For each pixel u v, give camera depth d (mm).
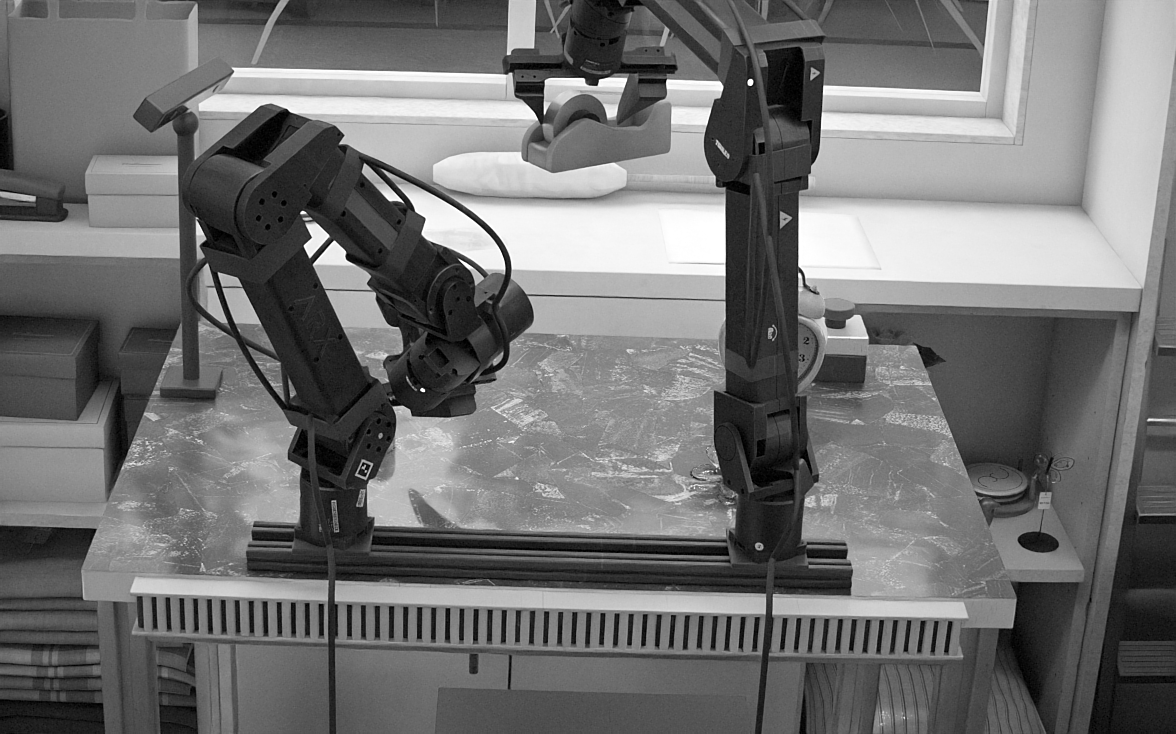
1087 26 2809
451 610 1919
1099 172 2816
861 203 2863
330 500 1922
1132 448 2692
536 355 2440
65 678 2867
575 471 2169
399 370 2047
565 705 2452
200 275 2685
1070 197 2897
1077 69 2830
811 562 1969
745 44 1825
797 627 1935
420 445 2209
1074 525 2821
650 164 2860
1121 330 2660
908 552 2037
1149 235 2593
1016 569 2760
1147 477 3061
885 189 2884
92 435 2779
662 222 2755
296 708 2796
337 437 1900
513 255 2620
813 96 1860
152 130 2125
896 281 2601
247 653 2762
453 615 1921
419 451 2196
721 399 1945
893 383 2410
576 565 1952
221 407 2273
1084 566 2783
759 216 1868
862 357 2396
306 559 1945
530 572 1954
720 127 1857
